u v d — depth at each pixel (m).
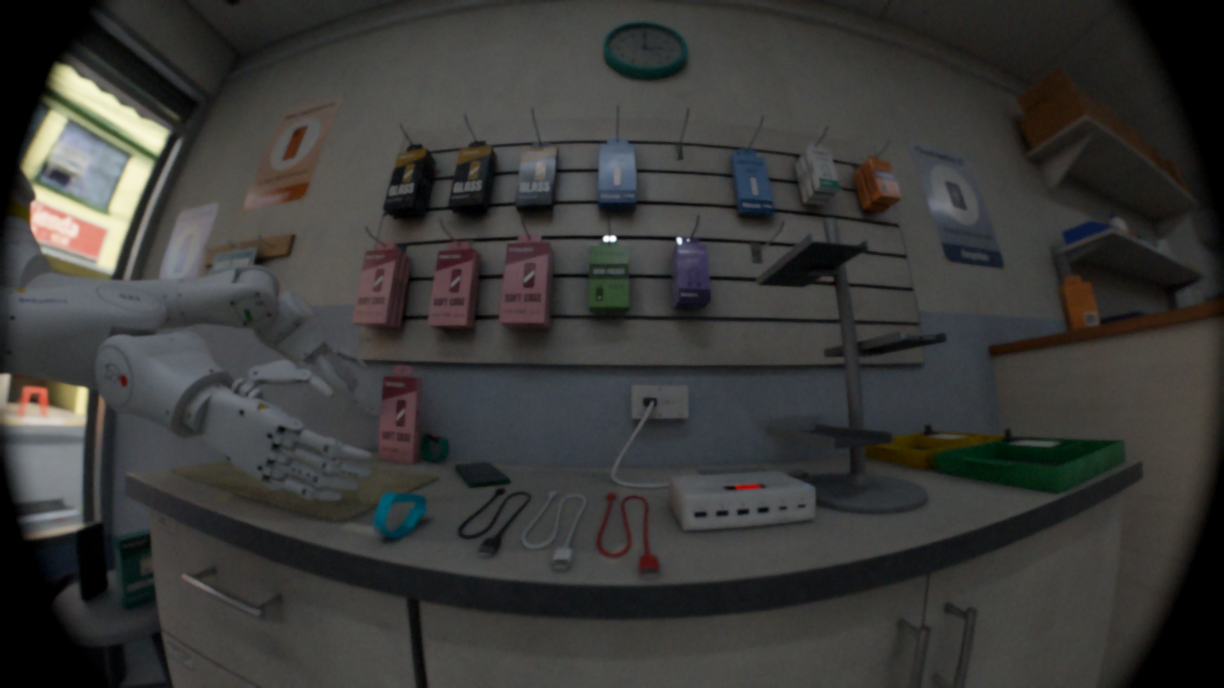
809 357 0.687
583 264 0.725
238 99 0.921
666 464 0.663
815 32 0.943
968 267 0.757
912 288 0.724
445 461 0.625
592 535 0.314
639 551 0.278
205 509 0.220
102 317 0.146
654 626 0.239
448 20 0.946
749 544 0.280
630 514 0.378
